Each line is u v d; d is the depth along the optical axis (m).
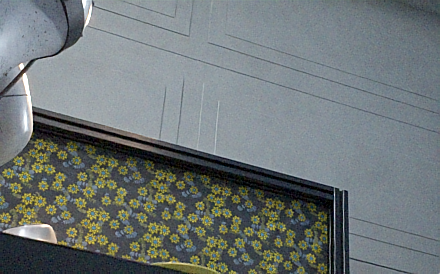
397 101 2.810
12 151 1.207
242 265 2.038
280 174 2.161
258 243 2.085
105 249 1.926
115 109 2.367
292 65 2.707
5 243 0.535
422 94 2.862
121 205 1.995
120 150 2.052
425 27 3.031
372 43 2.889
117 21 2.528
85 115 2.321
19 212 1.894
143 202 2.021
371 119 2.727
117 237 1.952
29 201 1.915
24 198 1.914
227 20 2.691
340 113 2.689
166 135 2.392
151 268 0.563
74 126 2.007
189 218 2.046
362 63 2.826
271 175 2.152
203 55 2.592
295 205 2.182
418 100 2.844
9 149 1.199
